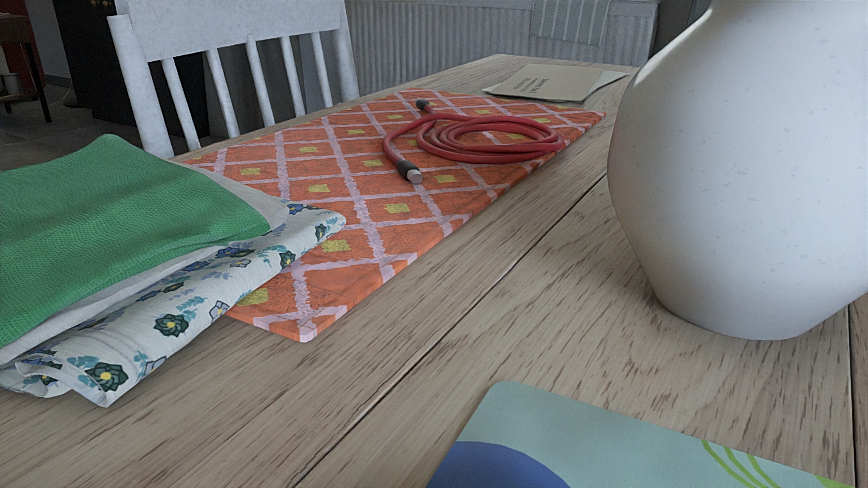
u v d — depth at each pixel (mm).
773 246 243
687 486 214
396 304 323
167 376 268
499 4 2403
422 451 230
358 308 319
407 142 570
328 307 312
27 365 261
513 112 677
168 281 318
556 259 371
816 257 242
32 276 288
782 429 242
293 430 239
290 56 871
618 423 242
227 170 496
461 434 236
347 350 286
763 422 245
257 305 313
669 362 280
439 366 276
